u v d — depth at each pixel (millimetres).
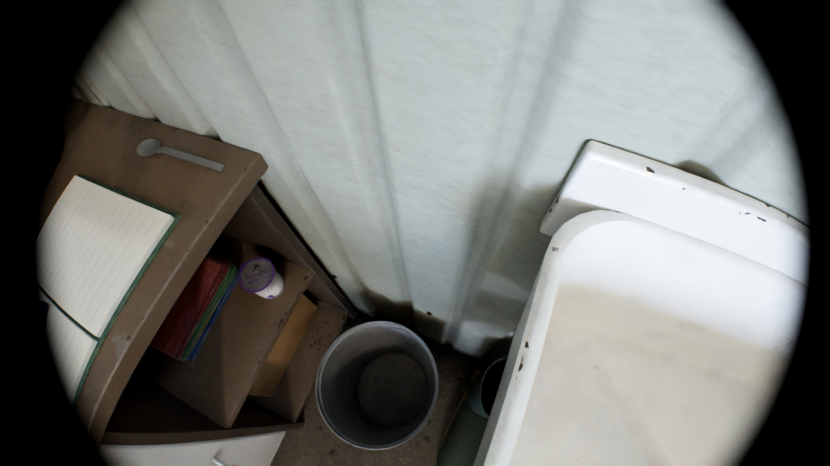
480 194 296
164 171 369
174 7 219
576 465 273
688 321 264
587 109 178
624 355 314
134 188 360
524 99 203
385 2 168
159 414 440
